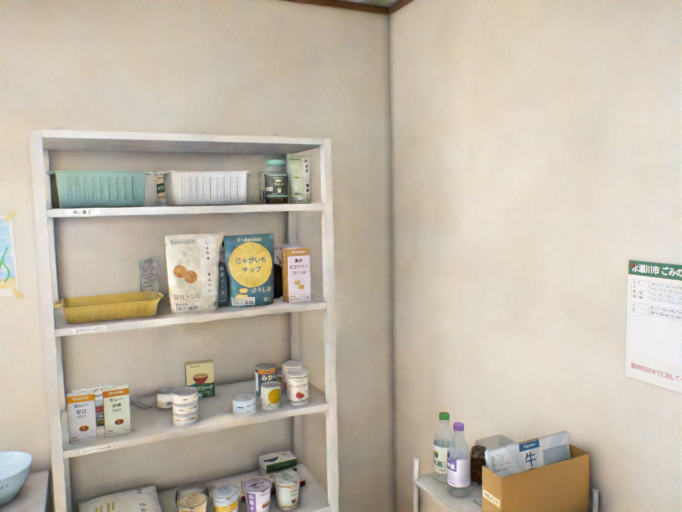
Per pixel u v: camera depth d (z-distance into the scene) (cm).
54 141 178.7
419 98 240.4
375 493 275.5
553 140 174.4
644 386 150.6
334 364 212.8
